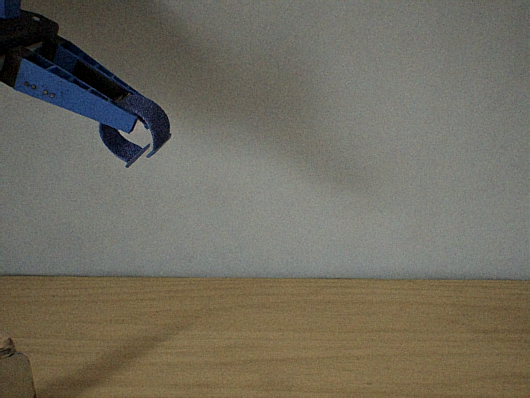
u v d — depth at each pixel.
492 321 0.720
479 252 0.829
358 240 0.813
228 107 0.718
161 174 0.756
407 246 0.820
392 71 0.705
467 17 0.679
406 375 0.623
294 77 0.704
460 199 0.788
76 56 0.454
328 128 0.735
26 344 0.650
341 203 0.785
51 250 0.803
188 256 0.815
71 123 0.721
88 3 0.657
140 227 0.791
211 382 0.603
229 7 0.664
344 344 0.669
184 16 0.667
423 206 0.791
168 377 0.608
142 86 0.703
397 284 0.793
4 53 0.412
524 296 0.775
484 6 0.673
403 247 0.820
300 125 0.732
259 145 0.743
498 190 0.784
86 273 0.822
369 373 0.624
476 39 0.691
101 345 0.653
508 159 0.764
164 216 0.785
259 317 0.712
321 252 0.820
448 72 0.708
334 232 0.805
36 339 0.659
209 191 0.770
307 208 0.787
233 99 0.714
